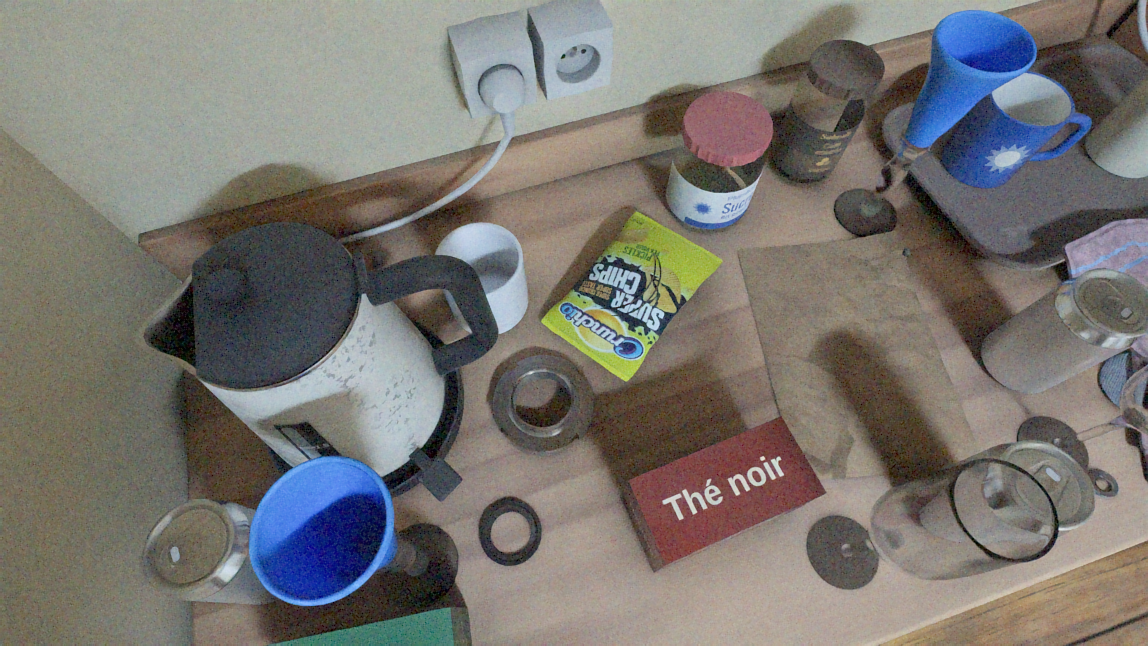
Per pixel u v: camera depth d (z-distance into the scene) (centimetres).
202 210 58.7
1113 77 73.5
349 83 51.7
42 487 39.8
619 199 67.6
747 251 63.7
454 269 40.7
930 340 58.4
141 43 43.7
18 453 38.7
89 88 45.3
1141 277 58.8
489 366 58.7
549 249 64.7
